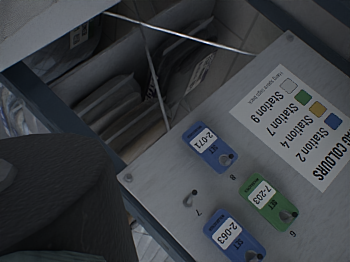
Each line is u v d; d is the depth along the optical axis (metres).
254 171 0.656
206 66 0.976
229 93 0.717
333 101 0.748
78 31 1.053
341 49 0.818
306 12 0.823
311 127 0.713
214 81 1.156
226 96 0.713
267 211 0.604
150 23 0.779
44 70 1.068
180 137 0.661
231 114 0.698
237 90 0.723
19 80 0.668
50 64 1.069
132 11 1.237
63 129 0.642
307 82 0.758
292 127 0.707
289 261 0.600
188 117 0.681
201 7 0.910
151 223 0.599
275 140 0.689
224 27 1.003
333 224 0.638
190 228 0.596
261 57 0.767
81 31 1.063
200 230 0.598
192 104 1.307
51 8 0.575
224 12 0.975
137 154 0.779
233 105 0.707
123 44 0.756
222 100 0.708
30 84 0.668
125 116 0.768
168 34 0.877
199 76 0.991
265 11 0.833
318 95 0.748
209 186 0.631
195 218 0.604
